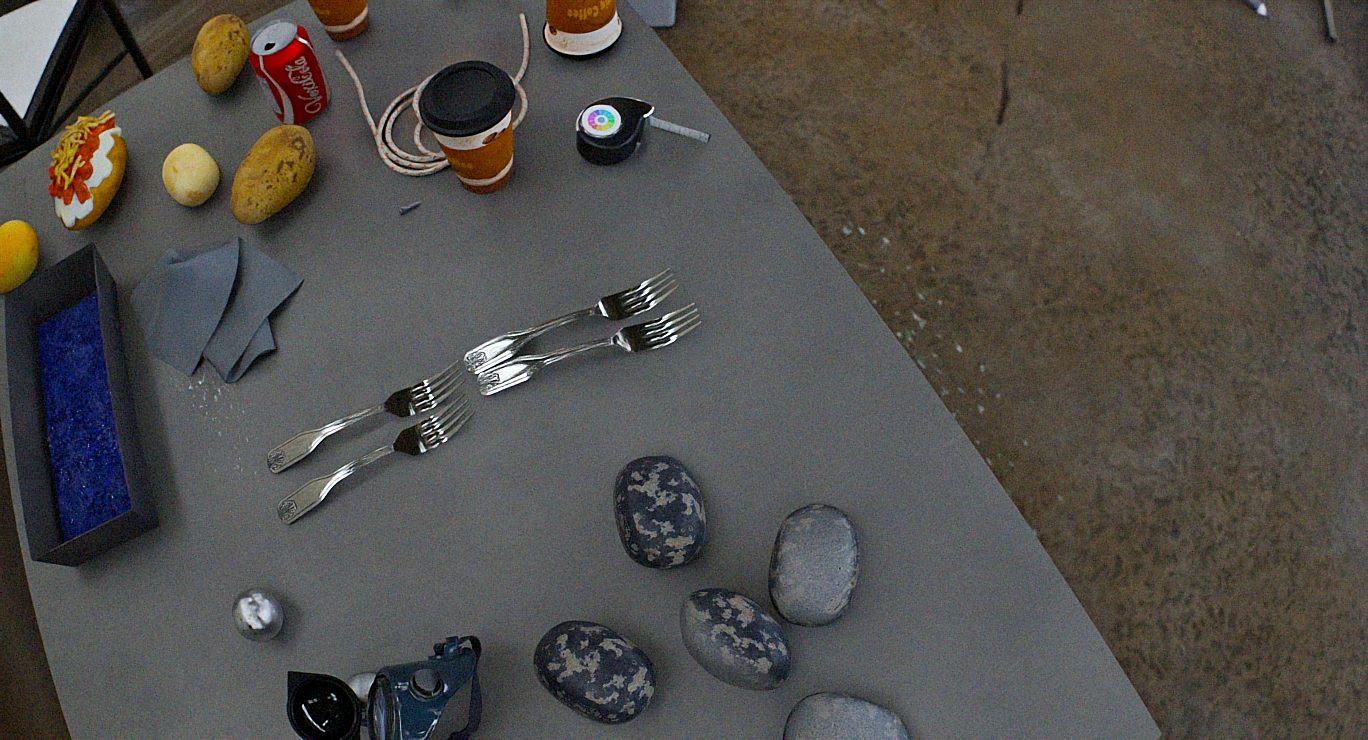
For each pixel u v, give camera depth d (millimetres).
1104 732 576
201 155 773
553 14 837
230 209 799
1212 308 1559
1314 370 1493
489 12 921
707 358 726
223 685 587
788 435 695
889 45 1862
